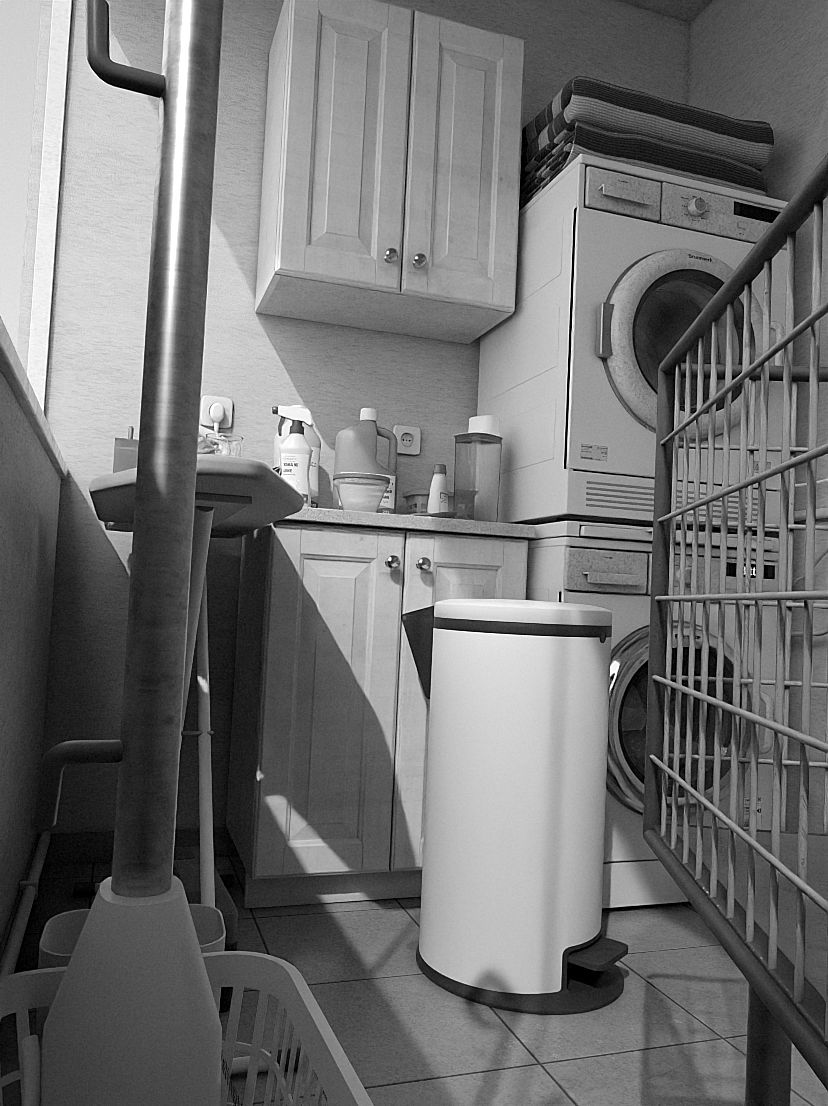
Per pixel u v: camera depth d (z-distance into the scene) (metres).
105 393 2.186
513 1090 1.225
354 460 2.183
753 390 0.722
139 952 0.351
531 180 2.269
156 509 0.375
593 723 1.559
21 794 1.654
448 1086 1.228
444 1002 1.484
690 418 0.616
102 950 0.351
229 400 2.271
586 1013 1.468
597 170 1.988
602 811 1.595
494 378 2.367
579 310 1.966
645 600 1.998
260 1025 0.997
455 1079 1.246
